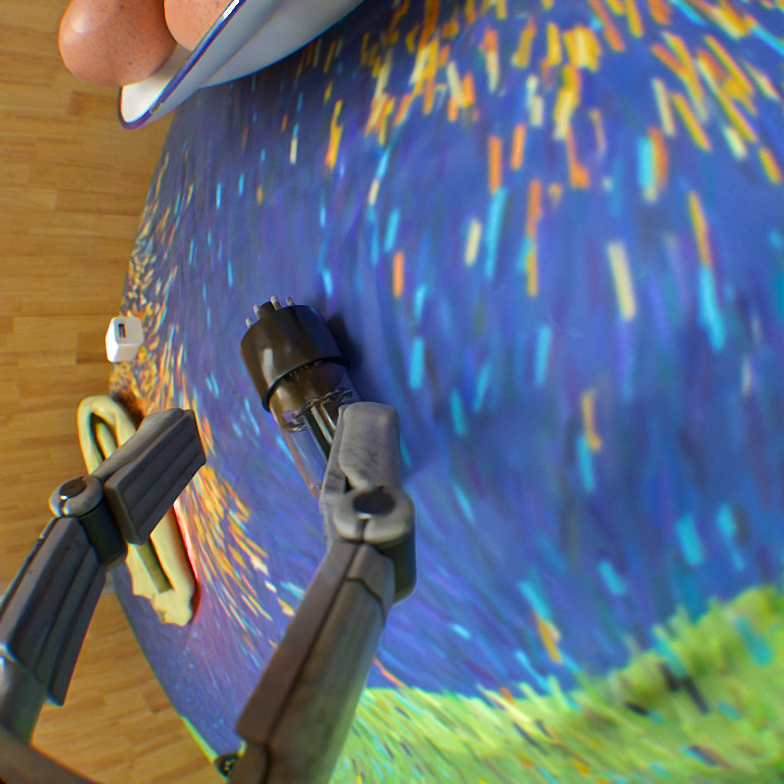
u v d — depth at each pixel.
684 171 0.073
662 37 0.067
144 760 0.375
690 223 0.075
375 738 0.156
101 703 0.413
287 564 0.182
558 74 0.089
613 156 0.084
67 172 0.228
